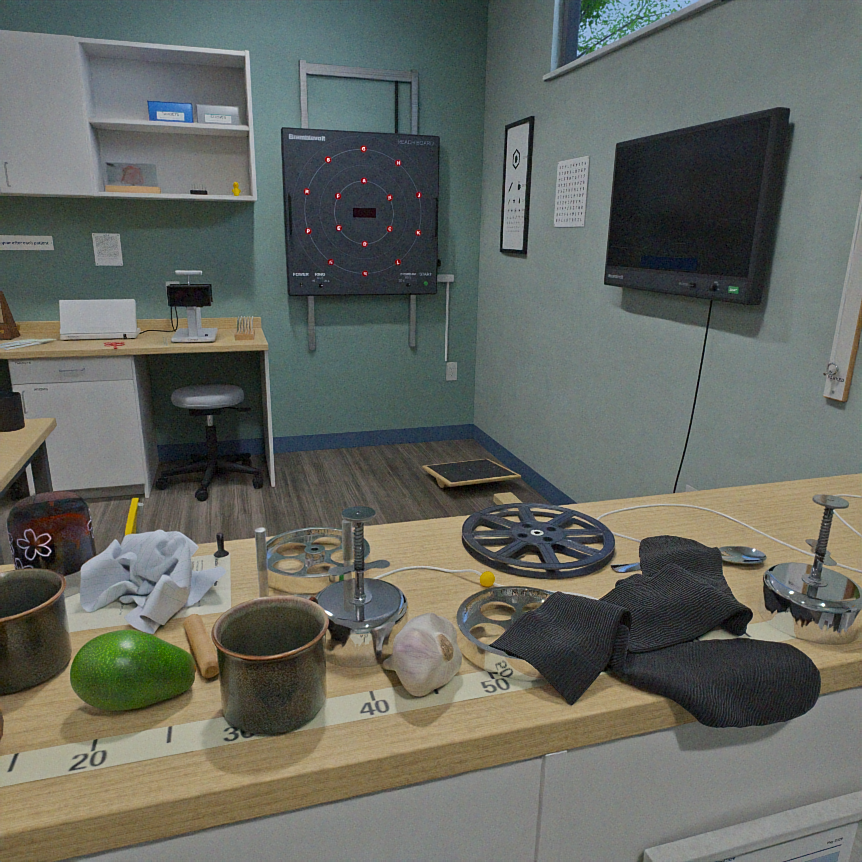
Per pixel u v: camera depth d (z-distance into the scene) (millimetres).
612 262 2512
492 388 3960
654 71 2319
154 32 3251
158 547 643
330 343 3912
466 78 3717
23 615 506
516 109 3394
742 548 772
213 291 3653
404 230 3757
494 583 690
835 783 631
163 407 3747
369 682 542
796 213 1787
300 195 3553
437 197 3758
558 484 3224
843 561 758
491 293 3876
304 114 3508
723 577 712
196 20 3286
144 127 3203
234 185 3352
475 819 515
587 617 580
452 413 4254
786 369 1854
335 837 481
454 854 519
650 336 2442
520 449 3628
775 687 549
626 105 2489
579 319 2927
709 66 2062
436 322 4058
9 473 1583
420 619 539
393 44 3565
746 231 1860
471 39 3668
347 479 3588
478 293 4076
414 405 4166
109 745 472
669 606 618
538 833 533
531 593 648
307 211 3585
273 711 472
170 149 3395
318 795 459
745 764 587
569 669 534
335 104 3566
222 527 2985
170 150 3397
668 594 634
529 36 3203
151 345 3138
